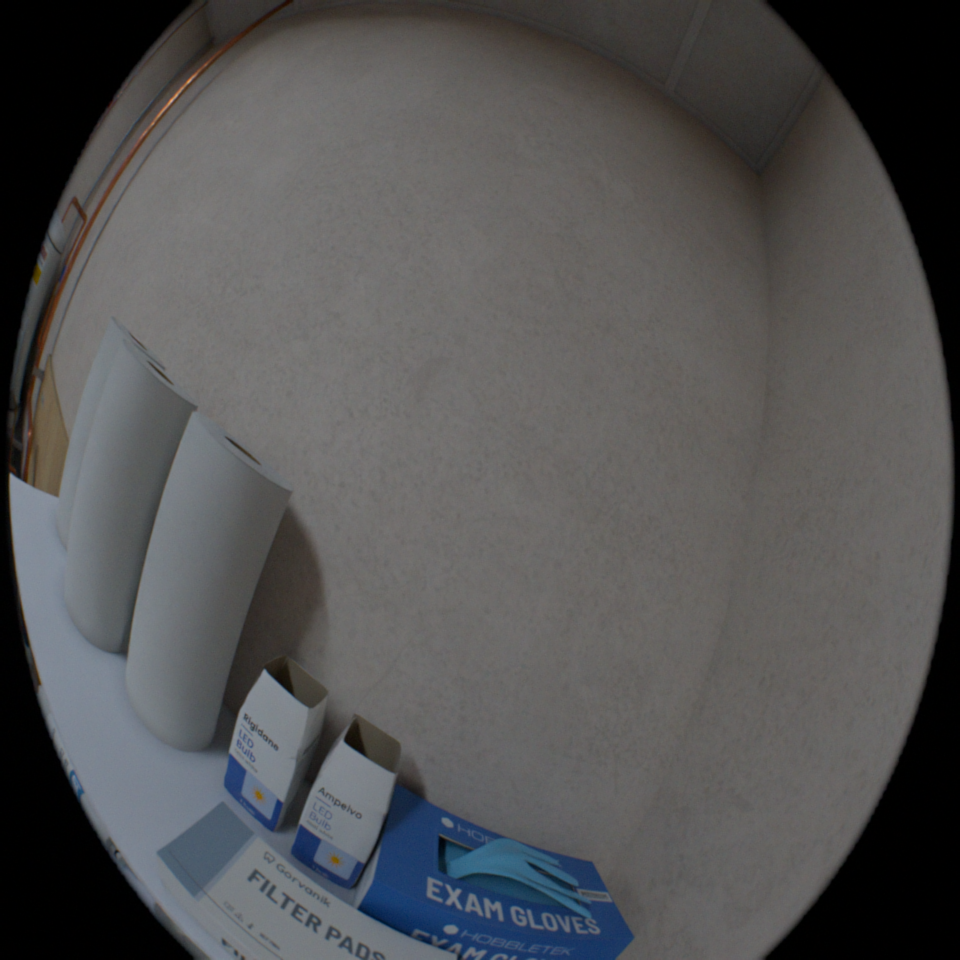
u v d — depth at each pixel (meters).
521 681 0.324
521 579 0.339
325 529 0.333
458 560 0.338
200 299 0.361
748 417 0.388
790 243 0.368
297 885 0.133
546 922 0.173
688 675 0.334
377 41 0.480
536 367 0.372
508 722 0.317
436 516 0.343
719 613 0.346
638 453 0.367
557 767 0.312
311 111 0.428
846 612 0.165
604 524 0.352
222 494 0.209
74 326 0.339
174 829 0.112
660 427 0.373
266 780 0.201
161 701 0.175
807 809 0.111
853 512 0.187
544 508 0.351
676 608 0.344
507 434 0.359
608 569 0.346
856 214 0.171
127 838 0.055
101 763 0.081
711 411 0.383
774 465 0.340
